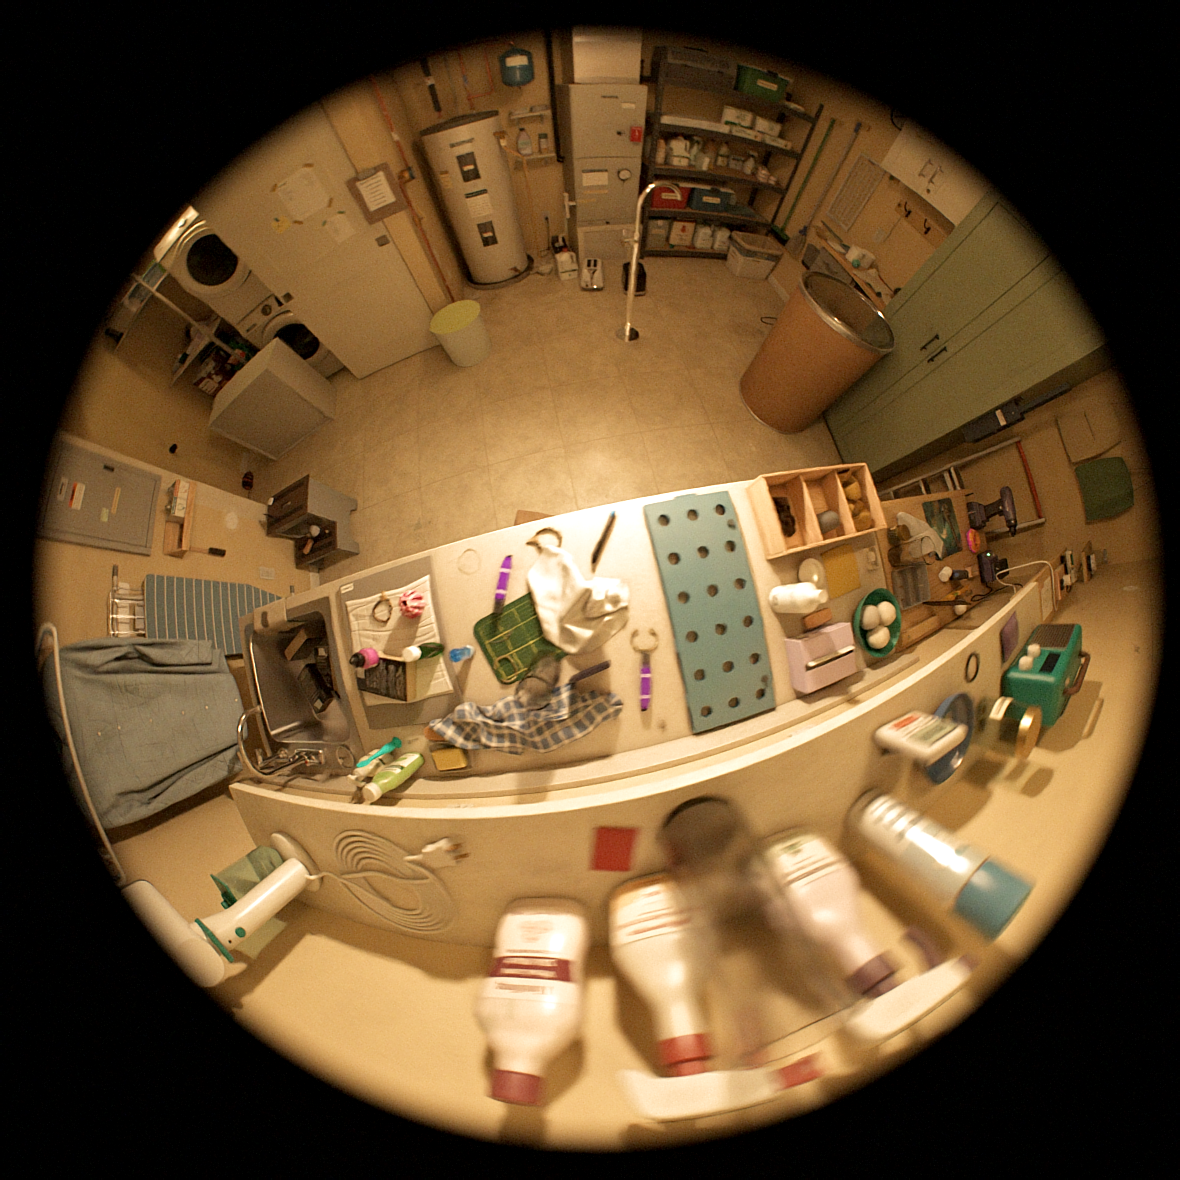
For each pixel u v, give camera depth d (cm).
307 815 22.4
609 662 69.9
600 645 74.3
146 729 23.7
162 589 51.5
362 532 168.9
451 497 170.0
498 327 179.2
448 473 171.0
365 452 172.7
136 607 38.1
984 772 19.9
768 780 23.1
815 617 71.4
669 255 186.6
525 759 72.5
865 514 70.1
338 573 167.1
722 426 173.1
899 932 9.8
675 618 72.4
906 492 150.3
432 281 121.6
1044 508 53.3
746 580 72.9
